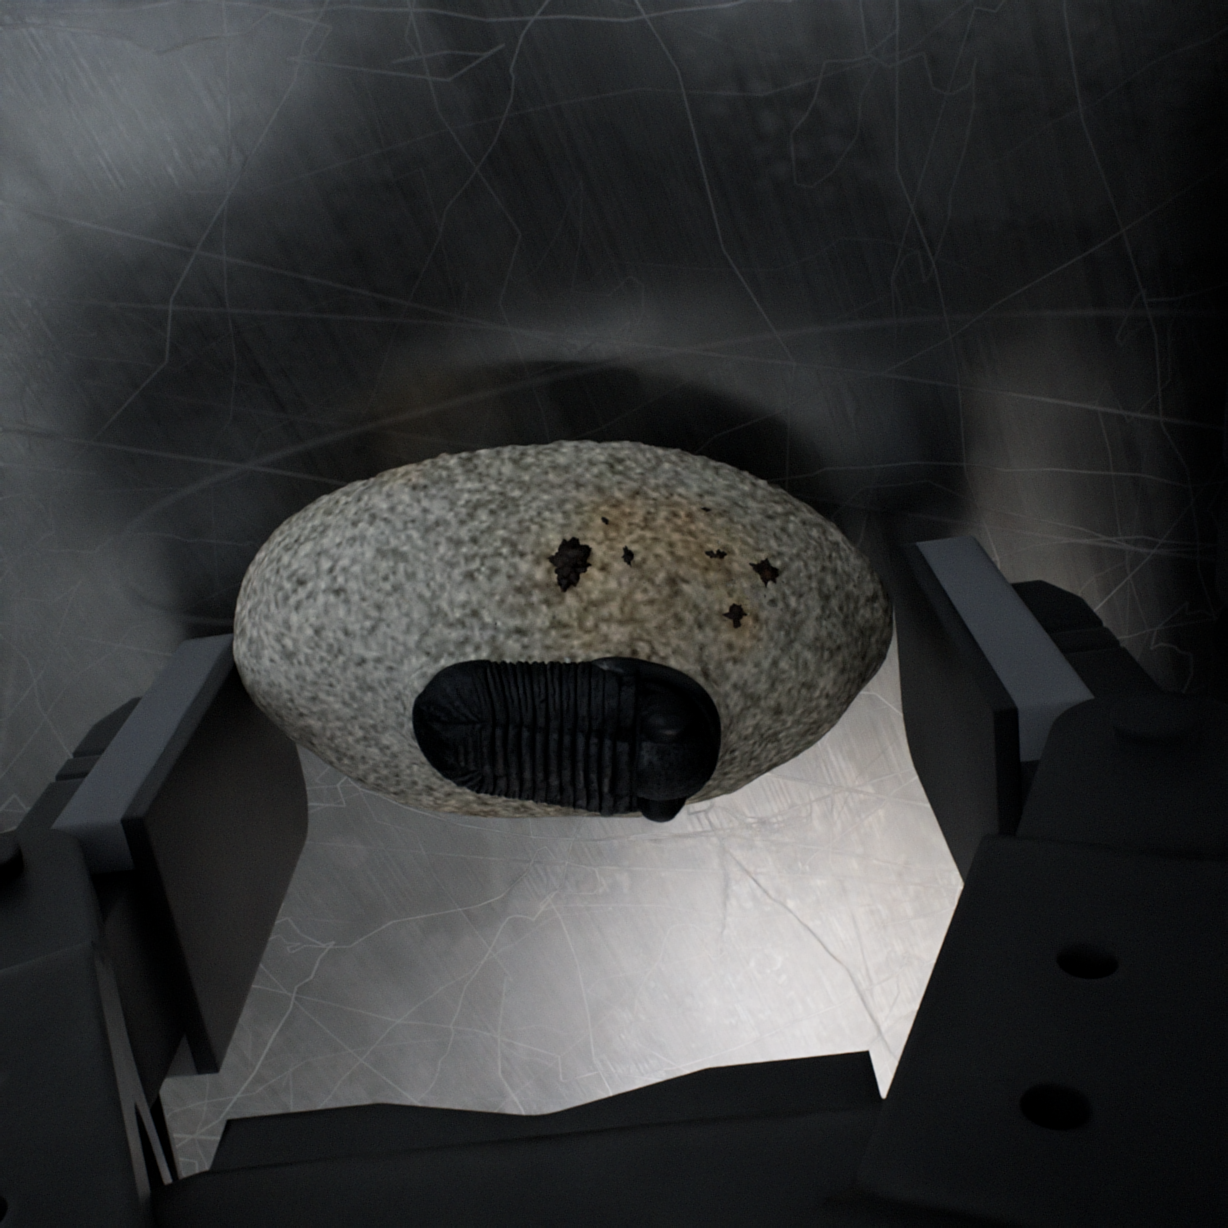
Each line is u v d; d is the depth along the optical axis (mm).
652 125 113
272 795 128
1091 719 89
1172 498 133
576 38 109
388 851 151
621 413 126
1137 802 80
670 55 110
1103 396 127
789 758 122
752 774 120
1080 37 110
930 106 113
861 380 125
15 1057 65
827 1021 169
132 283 117
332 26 108
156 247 116
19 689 138
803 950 162
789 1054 171
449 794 122
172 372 122
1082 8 109
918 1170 51
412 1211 60
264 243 116
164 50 108
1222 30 111
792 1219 57
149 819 99
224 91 110
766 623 113
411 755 118
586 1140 63
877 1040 171
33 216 114
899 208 117
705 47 110
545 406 125
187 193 114
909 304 121
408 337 121
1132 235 119
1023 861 67
